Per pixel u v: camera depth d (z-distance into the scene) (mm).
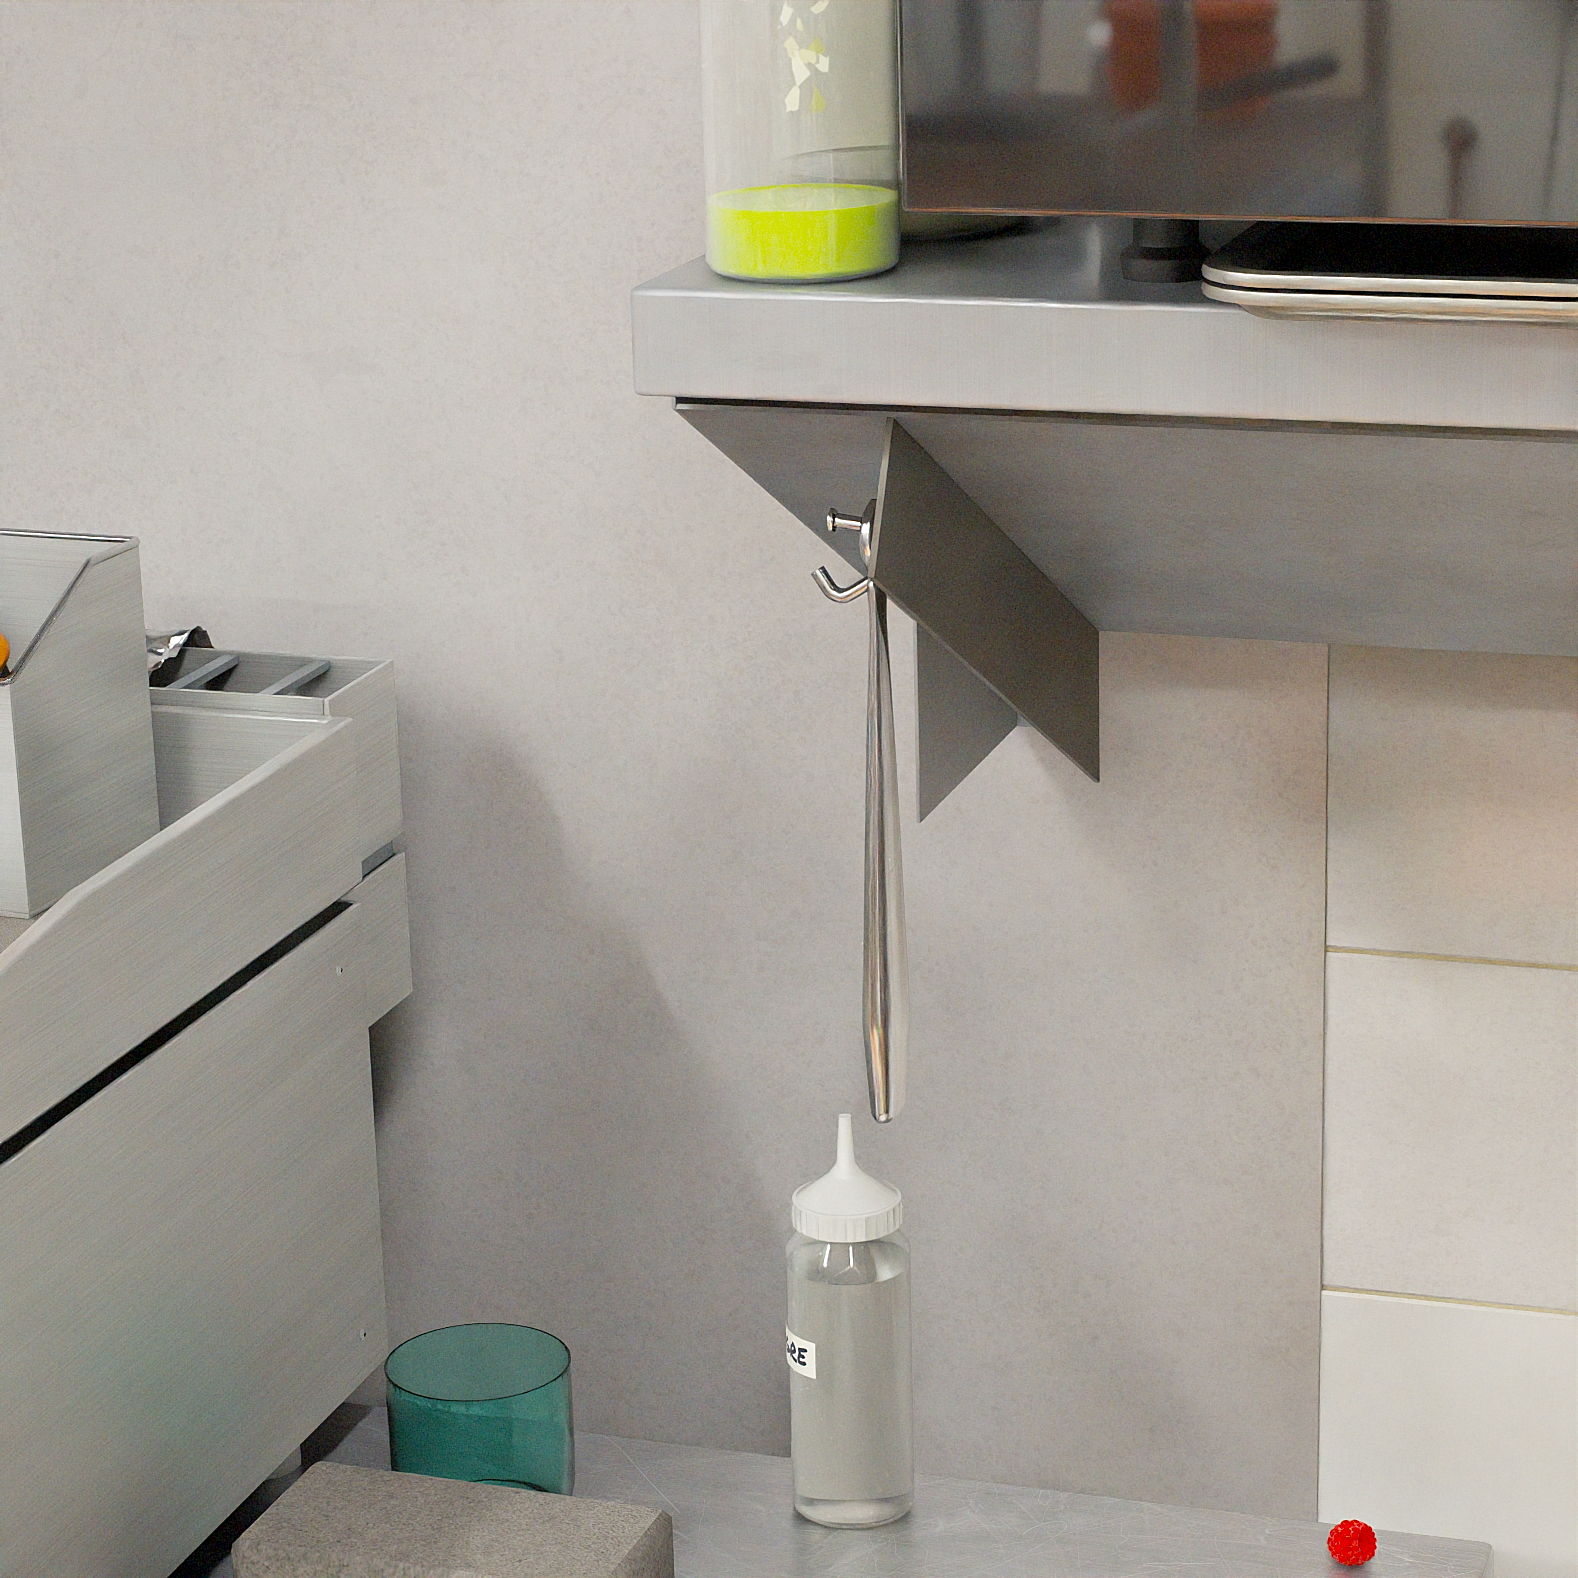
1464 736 1902
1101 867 1978
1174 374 1380
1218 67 1289
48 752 1825
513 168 1973
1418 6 1263
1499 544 1524
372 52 1980
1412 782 1917
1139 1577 1845
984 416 1438
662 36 1929
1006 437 1458
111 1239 1708
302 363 2040
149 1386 1751
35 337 2085
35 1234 1643
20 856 1813
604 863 2065
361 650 2075
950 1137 2045
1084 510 1552
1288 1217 1998
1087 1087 2013
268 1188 1855
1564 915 1911
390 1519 1769
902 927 1558
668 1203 2109
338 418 2042
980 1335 2072
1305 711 1921
